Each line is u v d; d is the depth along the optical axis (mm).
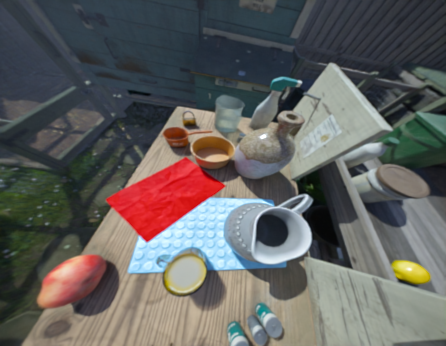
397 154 591
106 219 360
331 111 396
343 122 346
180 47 962
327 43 1467
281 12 774
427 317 164
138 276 306
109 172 1287
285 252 220
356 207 421
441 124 504
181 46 956
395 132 606
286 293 326
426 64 1549
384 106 1576
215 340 269
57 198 1126
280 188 490
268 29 844
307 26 1363
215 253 347
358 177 496
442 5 1170
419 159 543
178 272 251
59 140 1407
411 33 1343
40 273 852
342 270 269
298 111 586
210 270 330
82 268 251
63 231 997
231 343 241
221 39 872
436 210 534
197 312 287
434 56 1482
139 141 1554
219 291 311
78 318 261
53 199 1117
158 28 879
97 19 856
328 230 905
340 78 391
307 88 1062
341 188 484
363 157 503
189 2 764
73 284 233
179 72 1120
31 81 1804
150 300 288
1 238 939
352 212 429
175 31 886
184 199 414
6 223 988
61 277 233
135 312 275
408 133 521
